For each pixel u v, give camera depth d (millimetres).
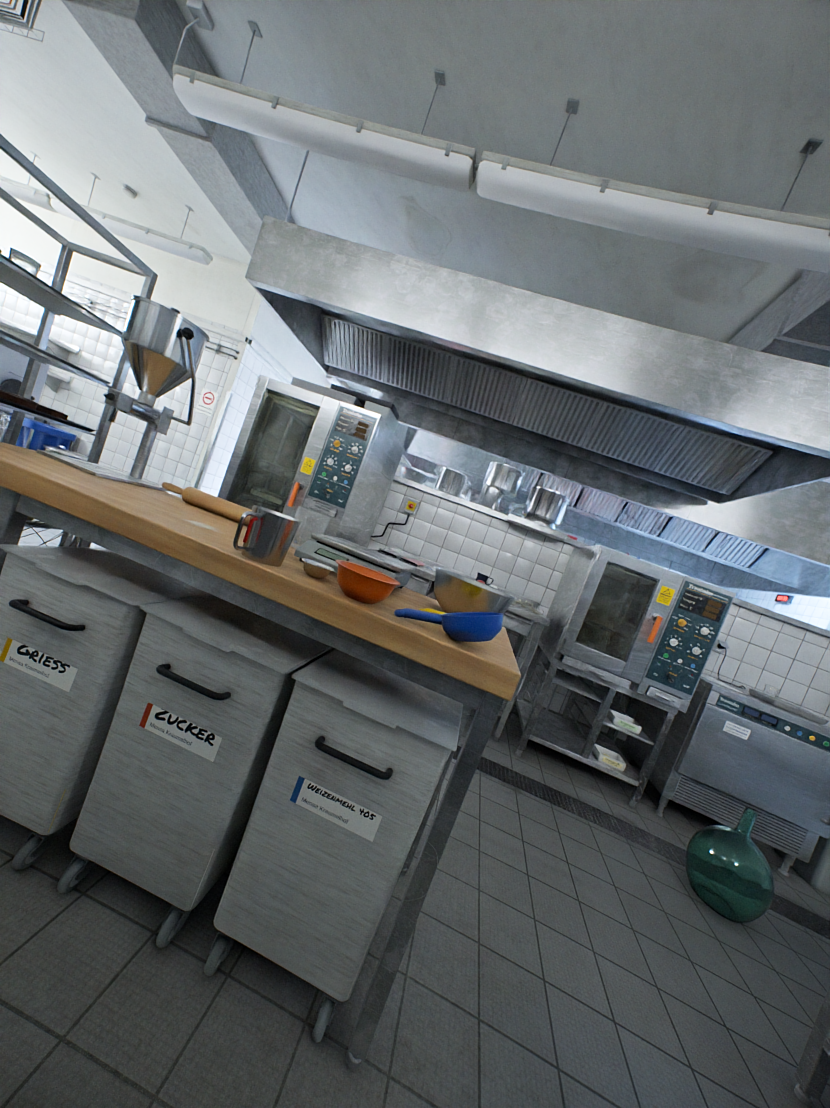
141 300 1392
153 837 982
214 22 2214
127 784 992
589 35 1697
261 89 2444
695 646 2476
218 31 2247
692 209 1788
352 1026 975
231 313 4466
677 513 3376
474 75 1959
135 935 991
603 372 2157
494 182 1935
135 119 3083
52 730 1022
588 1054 1121
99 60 2738
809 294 2133
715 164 1951
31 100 3371
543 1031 1126
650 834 2360
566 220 2475
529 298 2214
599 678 2616
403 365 3299
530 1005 1175
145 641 979
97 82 2913
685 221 1802
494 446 3599
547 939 1399
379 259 2339
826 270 1803
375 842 897
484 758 2492
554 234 2598
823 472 2288
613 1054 1147
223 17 2173
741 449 2829
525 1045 1079
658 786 2654
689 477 3095
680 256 2440
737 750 2484
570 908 1572
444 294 2283
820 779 2423
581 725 3289
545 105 1963
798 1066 1271
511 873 1628
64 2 2098
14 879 1022
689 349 2096
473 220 2724
